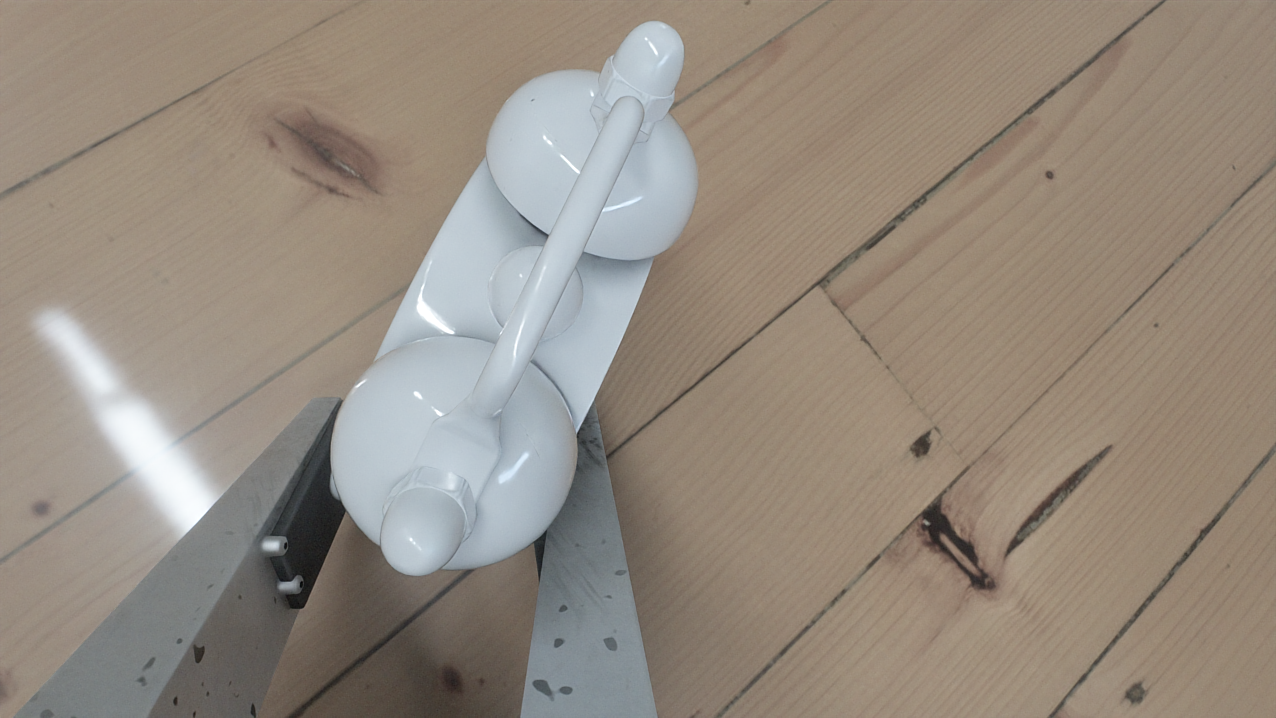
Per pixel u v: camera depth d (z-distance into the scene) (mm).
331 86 155
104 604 130
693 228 166
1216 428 188
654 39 81
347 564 140
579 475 108
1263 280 199
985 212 184
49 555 130
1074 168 192
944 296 177
